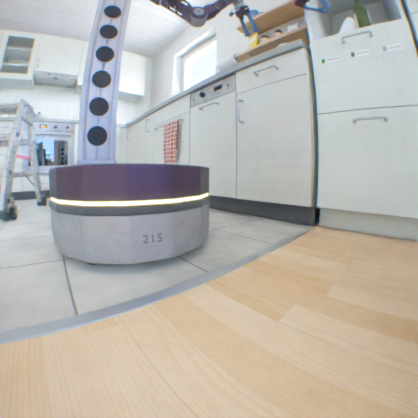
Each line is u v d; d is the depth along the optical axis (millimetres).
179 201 493
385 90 560
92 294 343
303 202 865
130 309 309
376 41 536
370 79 596
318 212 1254
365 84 616
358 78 632
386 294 299
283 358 206
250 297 360
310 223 904
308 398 142
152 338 248
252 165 1070
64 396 130
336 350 202
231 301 349
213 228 891
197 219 544
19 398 107
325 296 337
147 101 3213
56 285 351
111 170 403
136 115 3105
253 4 1546
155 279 429
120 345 226
